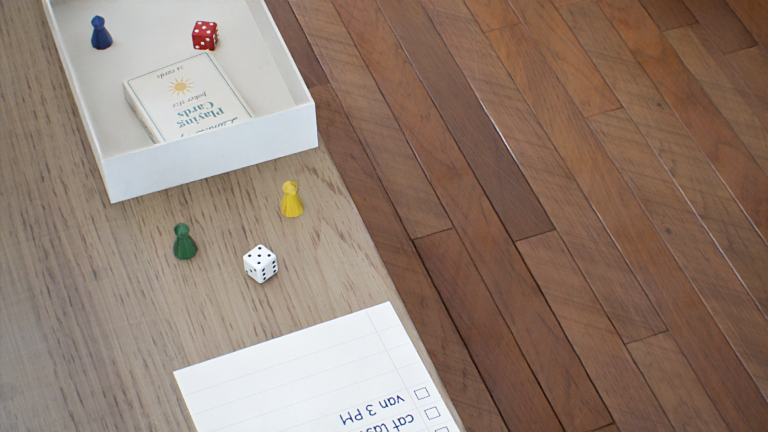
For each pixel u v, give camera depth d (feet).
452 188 6.962
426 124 7.224
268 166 3.660
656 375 6.275
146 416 3.210
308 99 3.618
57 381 3.272
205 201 3.593
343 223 3.539
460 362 6.343
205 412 3.208
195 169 3.613
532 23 7.655
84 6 4.037
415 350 3.300
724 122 7.187
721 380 6.249
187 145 3.553
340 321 3.354
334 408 3.208
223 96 3.720
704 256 6.671
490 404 6.206
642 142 7.115
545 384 6.264
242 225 3.543
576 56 7.496
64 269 3.471
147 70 3.873
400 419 3.186
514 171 7.020
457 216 6.855
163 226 3.547
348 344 3.313
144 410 3.220
